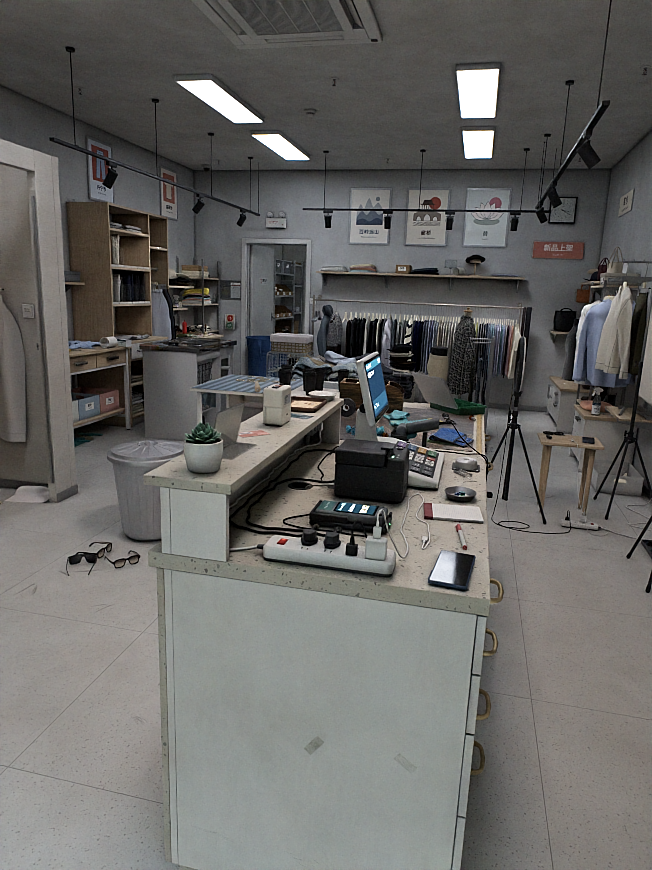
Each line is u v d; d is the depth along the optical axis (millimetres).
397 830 1331
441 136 6196
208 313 8944
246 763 1385
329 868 1395
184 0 3446
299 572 1253
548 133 5928
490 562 3482
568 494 4749
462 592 1194
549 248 7715
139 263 6805
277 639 1297
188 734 1405
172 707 1399
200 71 4582
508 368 7666
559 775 1945
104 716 2130
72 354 5229
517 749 2049
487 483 4948
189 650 1355
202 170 8519
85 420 5628
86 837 1664
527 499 4594
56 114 5780
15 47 4247
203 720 1387
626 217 6367
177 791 1449
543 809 1813
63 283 4019
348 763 1323
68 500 4203
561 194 7567
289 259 12626
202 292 8303
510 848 1680
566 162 4184
